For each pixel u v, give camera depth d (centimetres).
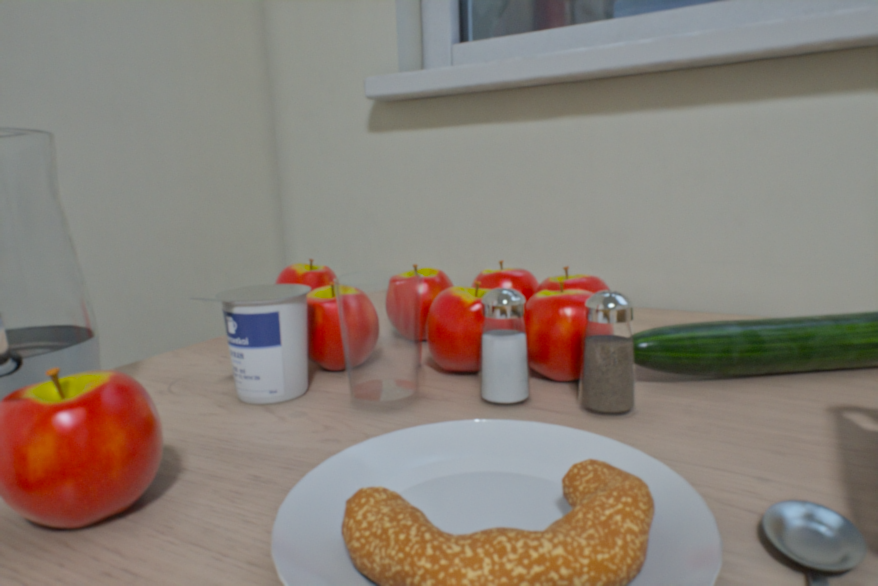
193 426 45.5
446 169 89.5
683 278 76.1
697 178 73.4
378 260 98.4
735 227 72.3
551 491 33.4
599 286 58.1
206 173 93.0
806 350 50.3
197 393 52.5
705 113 71.8
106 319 81.1
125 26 81.1
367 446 36.6
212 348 66.4
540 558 23.3
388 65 91.2
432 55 94.6
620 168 77.5
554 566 23.2
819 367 51.5
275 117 103.7
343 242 101.3
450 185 89.7
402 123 91.8
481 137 86.0
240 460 39.6
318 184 101.7
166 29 86.1
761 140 69.5
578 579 23.2
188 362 61.6
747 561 28.0
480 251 89.2
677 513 29.1
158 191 86.4
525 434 38.0
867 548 28.8
